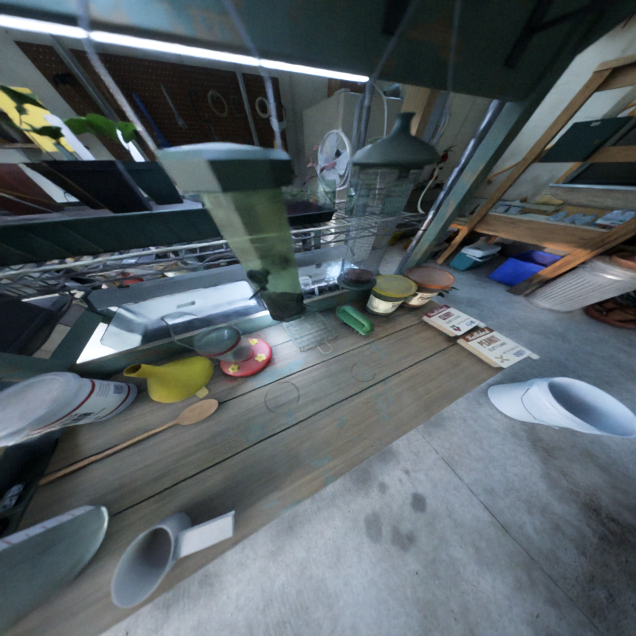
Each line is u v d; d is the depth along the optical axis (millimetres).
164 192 343
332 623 525
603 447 837
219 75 1097
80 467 274
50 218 275
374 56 155
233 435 309
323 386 375
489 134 285
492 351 407
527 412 831
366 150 178
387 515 685
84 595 195
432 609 539
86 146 1115
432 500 713
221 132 1301
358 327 466
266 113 1310
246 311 769
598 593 555
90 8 98
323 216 405
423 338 473
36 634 179
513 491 730
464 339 436
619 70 955
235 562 609
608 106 1463
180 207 334
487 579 577
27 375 291
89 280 564
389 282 458
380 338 474
